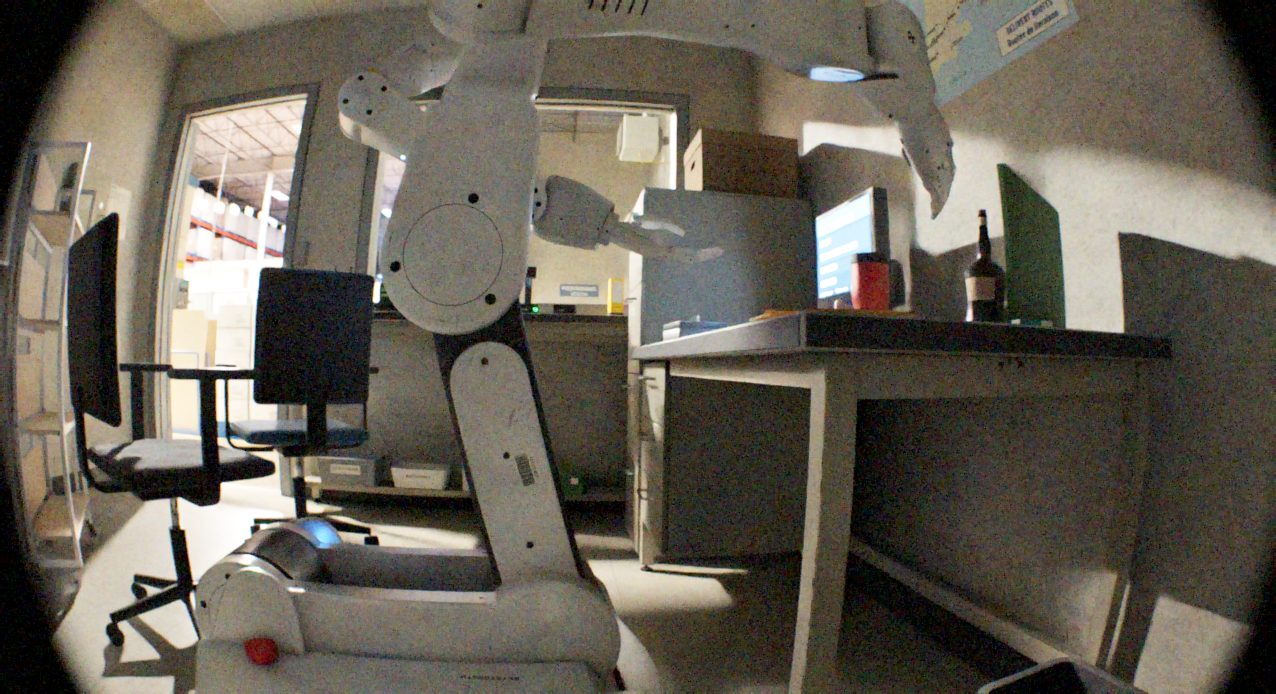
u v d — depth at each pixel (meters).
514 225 0.597
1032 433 1.062
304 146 2.630
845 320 0.594
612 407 2.862
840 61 0.453
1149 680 0.611
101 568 1.182
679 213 2.144
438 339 0.621
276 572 0.550
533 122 0.602
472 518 2.605
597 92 2.857
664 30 0.410
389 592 0.579
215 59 2.531
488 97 0.591
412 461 2.719
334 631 0.541
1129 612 0.710
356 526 1.990
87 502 1.360
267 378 1.593
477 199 0.588
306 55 2.632
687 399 1.598
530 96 0.614
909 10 0.475
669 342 1.314
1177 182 0.646
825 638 0.622
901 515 1.576
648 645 1.411
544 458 0.635
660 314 2.130
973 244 1.278
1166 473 0.685
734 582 1.890
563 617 0.603
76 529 1.074
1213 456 0.581
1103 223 0.846
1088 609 0.819
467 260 0.586
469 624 0.578
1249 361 0.516
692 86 2.940
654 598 1.748
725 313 2.163
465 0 0.343
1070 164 0.919
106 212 2.066
